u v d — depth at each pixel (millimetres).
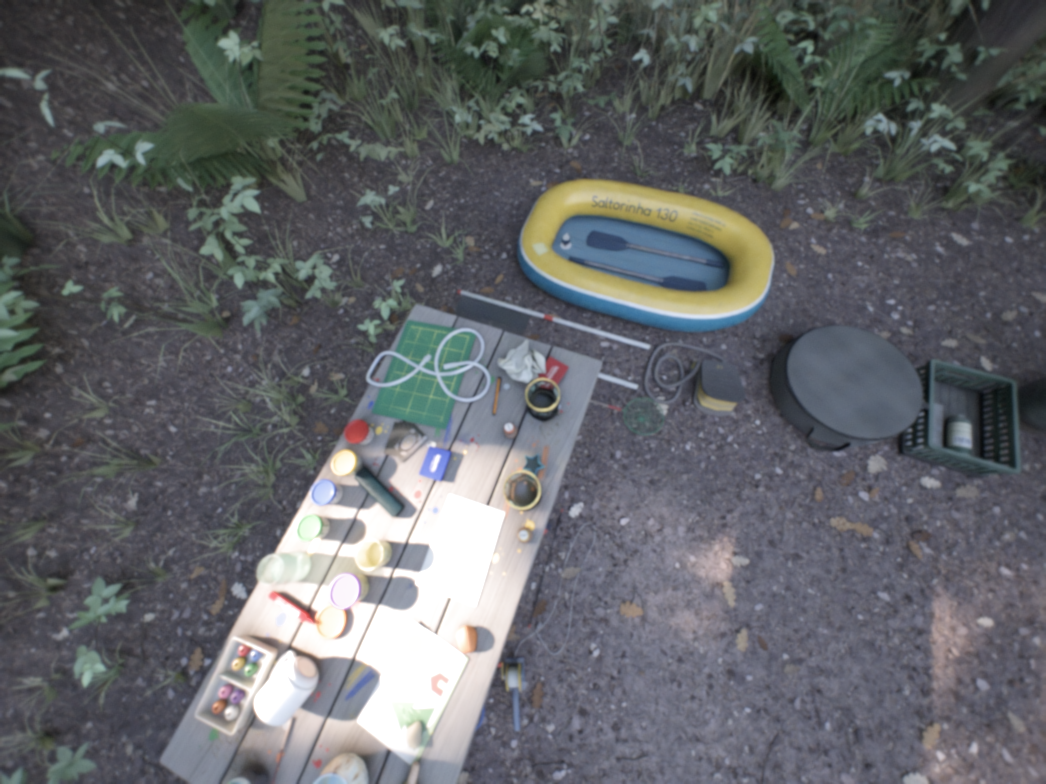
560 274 1816
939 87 1966
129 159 1520
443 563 871
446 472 949
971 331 1736
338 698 794
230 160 1627
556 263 1830
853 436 1472
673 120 2392
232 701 786
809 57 1920
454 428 989
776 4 2328
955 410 1610
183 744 785
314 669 794
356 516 934
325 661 820
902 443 1565
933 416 1596
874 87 2060
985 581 1389
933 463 1536
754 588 1436
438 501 924
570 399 993
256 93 1746
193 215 1559
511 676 1331
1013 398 1481
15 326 1327
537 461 941
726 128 2253
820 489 1540
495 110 2308
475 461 953
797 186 2123
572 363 1030
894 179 2067
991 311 1760
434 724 762
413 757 746
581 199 2012
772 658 1354
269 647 827
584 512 1583
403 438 988
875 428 1474
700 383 1715
